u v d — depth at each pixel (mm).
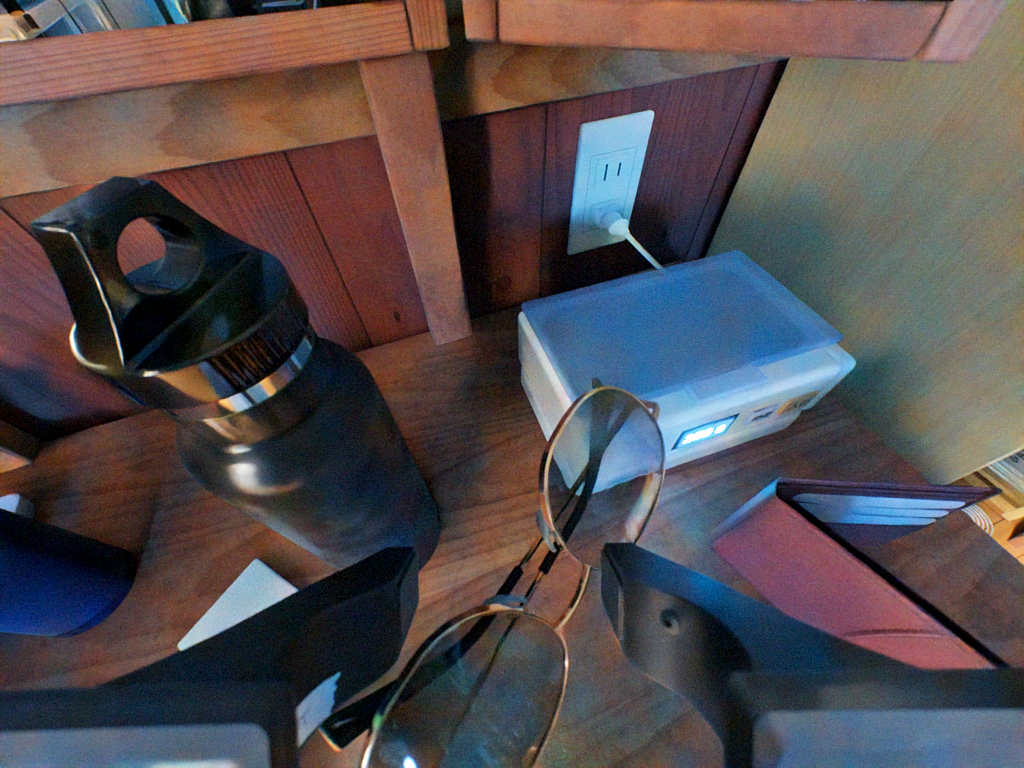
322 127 254
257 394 116
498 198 344
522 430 334
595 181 356
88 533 293
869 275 327
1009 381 269
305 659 77
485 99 275
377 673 91
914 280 300
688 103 343
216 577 271
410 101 236
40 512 304
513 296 436
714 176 414
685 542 275
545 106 302
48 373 316
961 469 310
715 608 80
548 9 185
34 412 336
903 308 312
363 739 218
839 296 353
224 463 128
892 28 157
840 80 305
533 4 185
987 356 275
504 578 265
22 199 236
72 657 246
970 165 255
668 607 87
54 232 83
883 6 154
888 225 304
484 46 253
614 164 350
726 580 260
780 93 347
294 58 189
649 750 212
